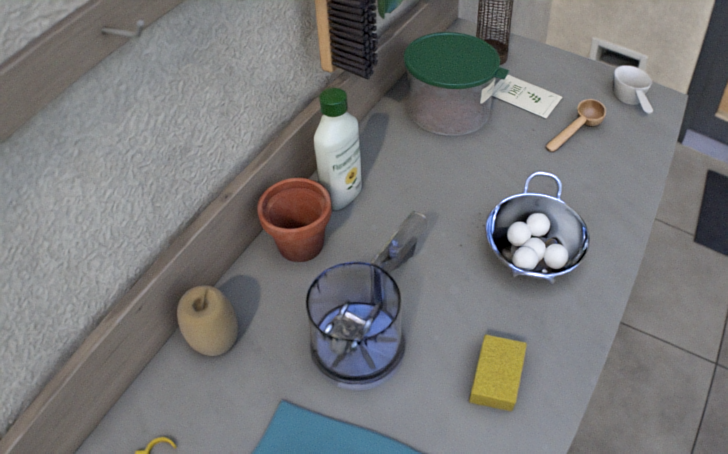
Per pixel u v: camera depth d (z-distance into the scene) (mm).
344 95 831
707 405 1603
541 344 791
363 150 1040
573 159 1012
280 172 917
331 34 865
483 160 1015
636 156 1014
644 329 1789
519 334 802
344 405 748
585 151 1024
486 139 1048
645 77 1103
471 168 1004
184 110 736
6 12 461
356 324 757
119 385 748
